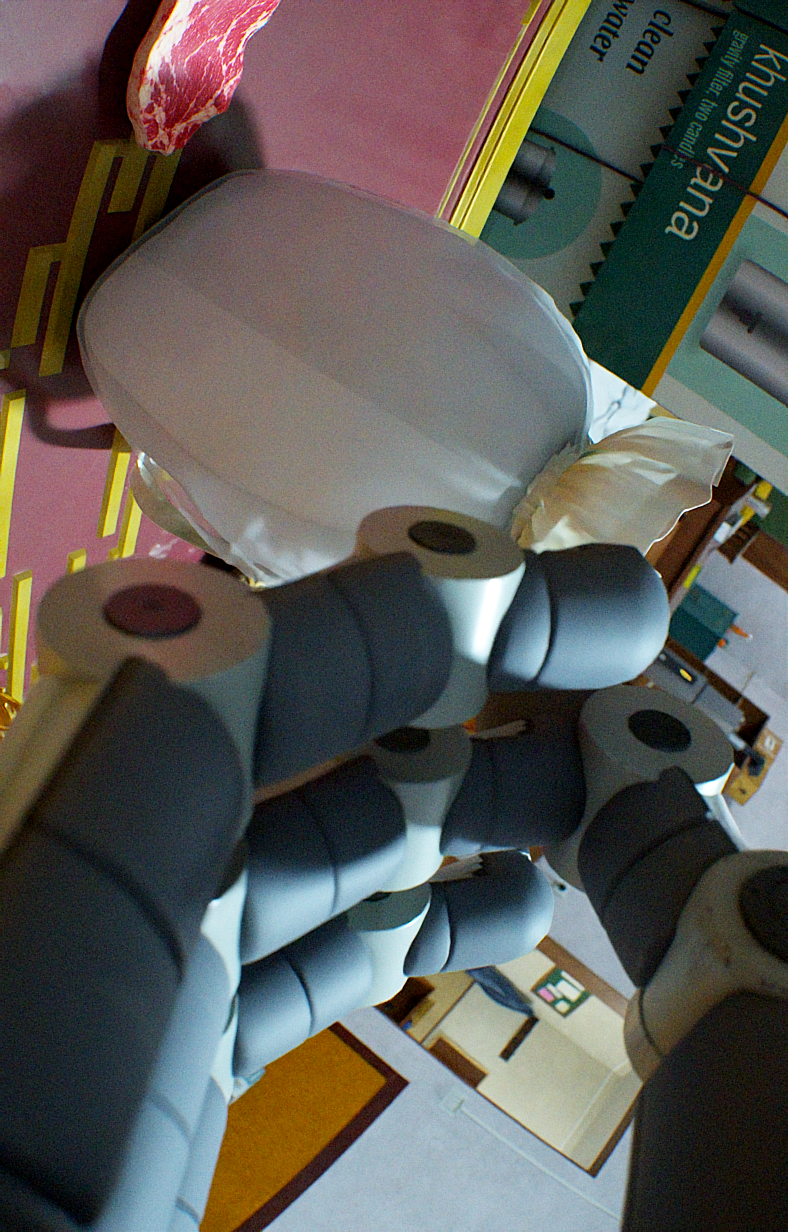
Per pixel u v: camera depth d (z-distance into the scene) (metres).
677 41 0.469
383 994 0.142
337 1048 3.872
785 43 0.387
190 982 0.084
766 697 7.831
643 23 0.475
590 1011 7.402
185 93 0.214
